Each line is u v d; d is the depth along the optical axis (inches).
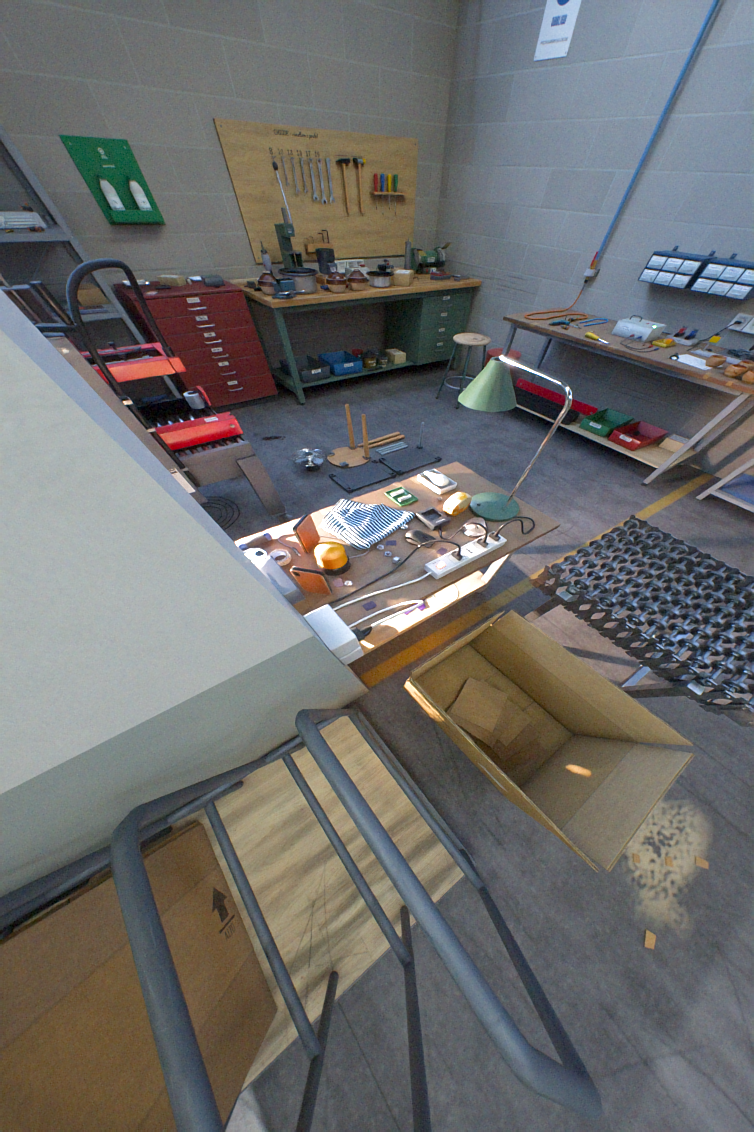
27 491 3.49
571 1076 12.71
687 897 38.87
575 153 77.77
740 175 63.29
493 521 41.04
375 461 93.82
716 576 39.51
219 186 80.28
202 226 84.12
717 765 47.91
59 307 30.49
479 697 51.82
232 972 30.37
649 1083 30.72
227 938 32.20
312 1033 25.54
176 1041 10.73
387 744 48.17
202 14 62.25
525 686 51.41
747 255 68.36
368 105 82.41
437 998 33.46
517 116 81.27
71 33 57.55
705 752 48.96
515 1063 10.66
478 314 120.78
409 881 13.33
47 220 66.55
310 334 119.47
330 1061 30.88
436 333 121.12
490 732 48.72
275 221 90.09
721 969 35.37
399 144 90.74
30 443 3.16
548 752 47.79
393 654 57.21
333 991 30.49
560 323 85.18
